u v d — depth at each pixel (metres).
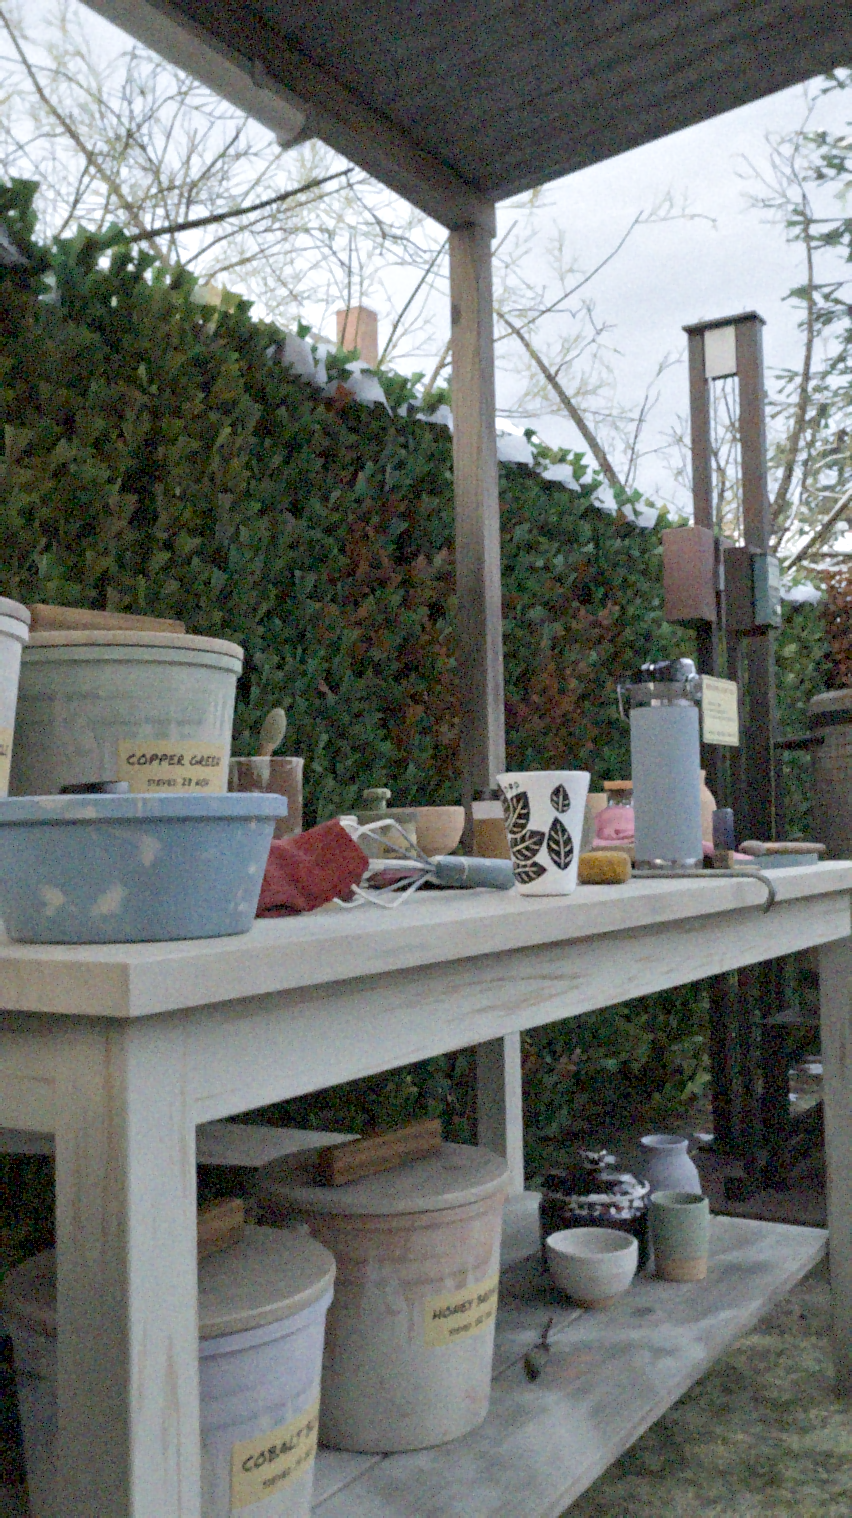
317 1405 1.117
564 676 3.169
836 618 5.357
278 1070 0.850
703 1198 1.864
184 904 0.808
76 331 1.889
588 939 1.237
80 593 1.908
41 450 1.846
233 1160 1.734
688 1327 1.660
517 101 2.221
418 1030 0.989
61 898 0.797
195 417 2.181
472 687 2.443
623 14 2.030
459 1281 1.360
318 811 2.322
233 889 0.833
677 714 1.632
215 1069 0.800
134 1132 0.733
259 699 2.219
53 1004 0.712
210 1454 1.020
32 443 1.843
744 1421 1.906
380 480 2.629
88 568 1.896
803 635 4.753
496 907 1.083
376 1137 1.439
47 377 2.102
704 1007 4.150
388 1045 0.955
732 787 2.891
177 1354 0.754
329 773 2.403
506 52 2.112
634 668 3.518
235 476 2.181
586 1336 1.638
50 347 1.872
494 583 2.465
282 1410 1.059
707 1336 1.629
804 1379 2.045
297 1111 2.301
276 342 2.277
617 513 3.480
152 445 2.103
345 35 2.011
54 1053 0.767
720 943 1.526
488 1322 1.403
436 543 2.707
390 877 1.424
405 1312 1.335
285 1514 1.068
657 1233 1.840
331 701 2.398
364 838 1.721
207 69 1.860
